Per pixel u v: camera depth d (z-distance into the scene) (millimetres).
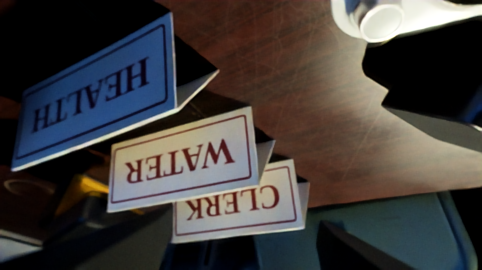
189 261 3395
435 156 332
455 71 202
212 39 240
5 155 413
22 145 283
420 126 249
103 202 350
